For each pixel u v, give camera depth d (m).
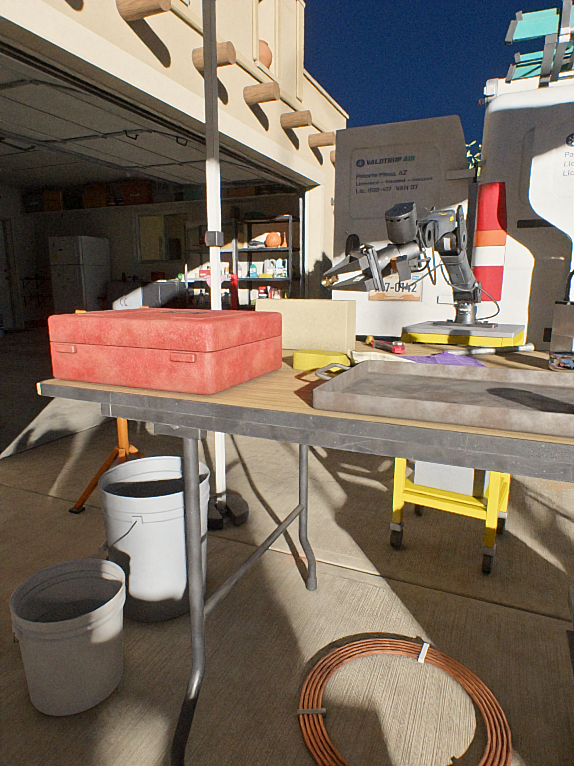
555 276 2.439
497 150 2.520
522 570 1.556
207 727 1.004
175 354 0.664
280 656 1.195
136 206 8.132
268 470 2.378
